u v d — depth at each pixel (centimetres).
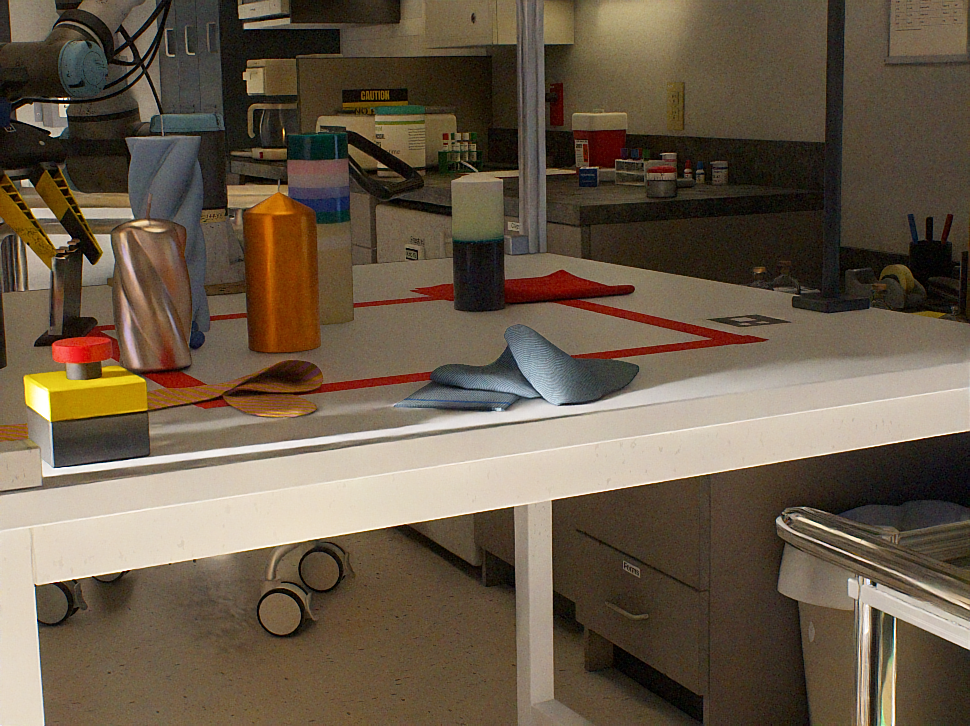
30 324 170.4
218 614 347.8
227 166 509.1
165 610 351.1
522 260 221.6
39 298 191.3
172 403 125.3
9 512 100.0
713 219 315.3
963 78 290.0
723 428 128.0
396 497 114.4
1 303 143.7
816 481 274.2
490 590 360.7
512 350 129.0
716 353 144.7
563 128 428.9
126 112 196.2
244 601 356.2
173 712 294.0
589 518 299.8
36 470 100.6
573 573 318.6
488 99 465.7
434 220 366.2
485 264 172.6
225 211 195.9
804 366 137.5
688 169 362.1
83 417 106.2
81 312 178.7
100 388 106.4
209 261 192.5
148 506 104.4
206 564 384.2
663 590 277.5
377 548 394.7
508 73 455.5
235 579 372.2
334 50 574.1
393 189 316.5
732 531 267.9
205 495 106.2
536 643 237.2
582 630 333.4
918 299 279.1
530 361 126.9
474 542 361.3
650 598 281.9
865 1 312.5
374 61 448.5
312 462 109.7
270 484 108.4
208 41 557.9
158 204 157.7
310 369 132.3
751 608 272.1
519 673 240.4
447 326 163.6
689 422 125.0
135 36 184.9
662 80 382.0
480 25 414.5
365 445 111.5
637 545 284.3
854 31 316.3
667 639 277.8
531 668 237.4
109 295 192.8
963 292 248.3
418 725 285.9
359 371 139.1
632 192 333.7
